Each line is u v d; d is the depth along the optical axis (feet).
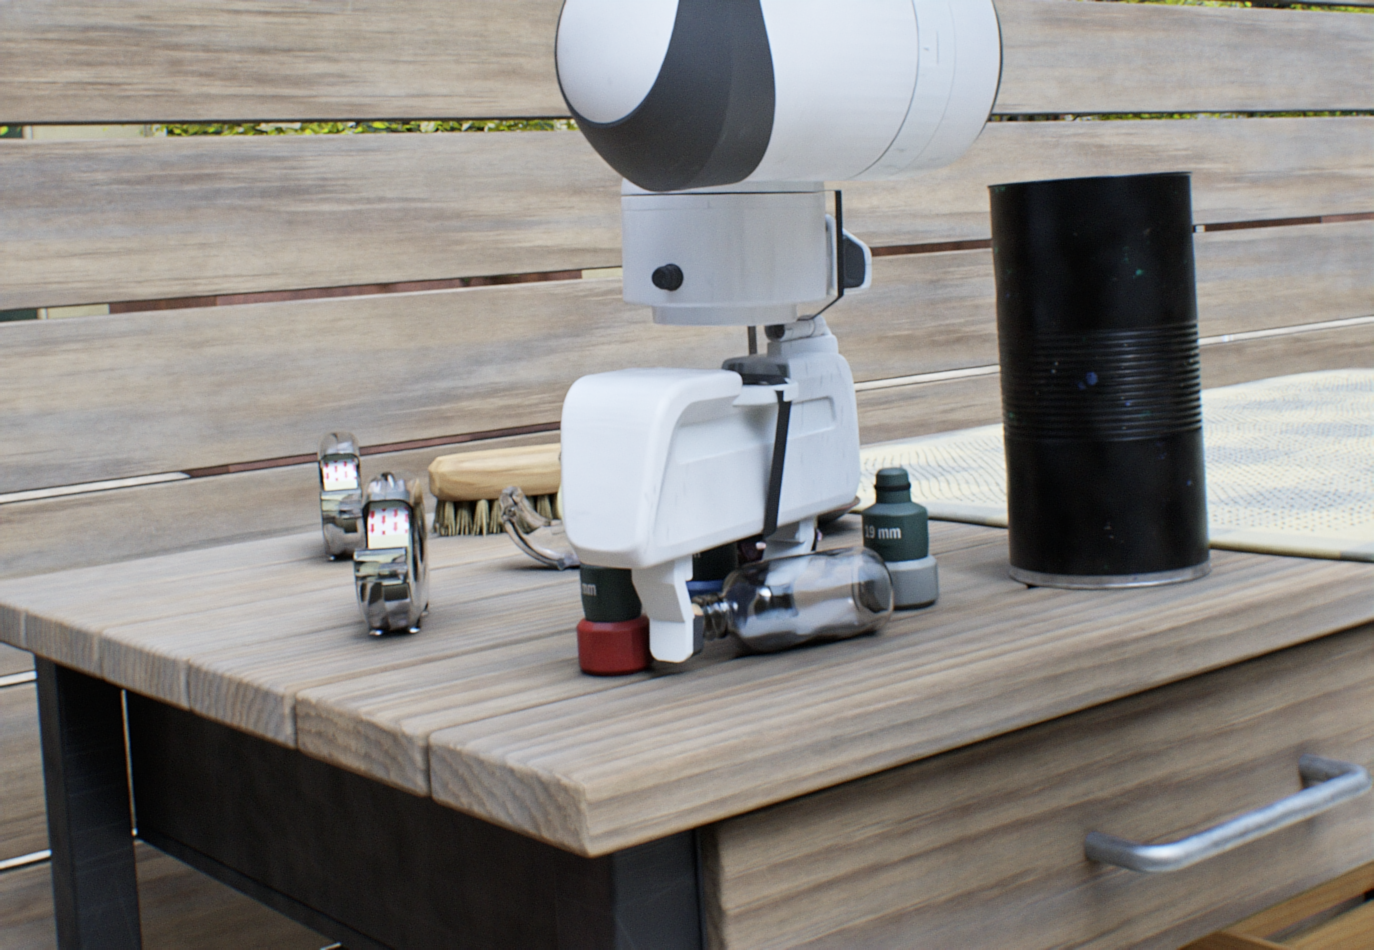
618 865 2.270
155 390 4.571
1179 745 2.864
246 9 4.717
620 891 2.272
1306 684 3.065
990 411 6.364
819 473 2.844
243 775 3.380
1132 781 2.796
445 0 5.068
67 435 4.439
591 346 5.360
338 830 3.105
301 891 3.233
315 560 3.870
